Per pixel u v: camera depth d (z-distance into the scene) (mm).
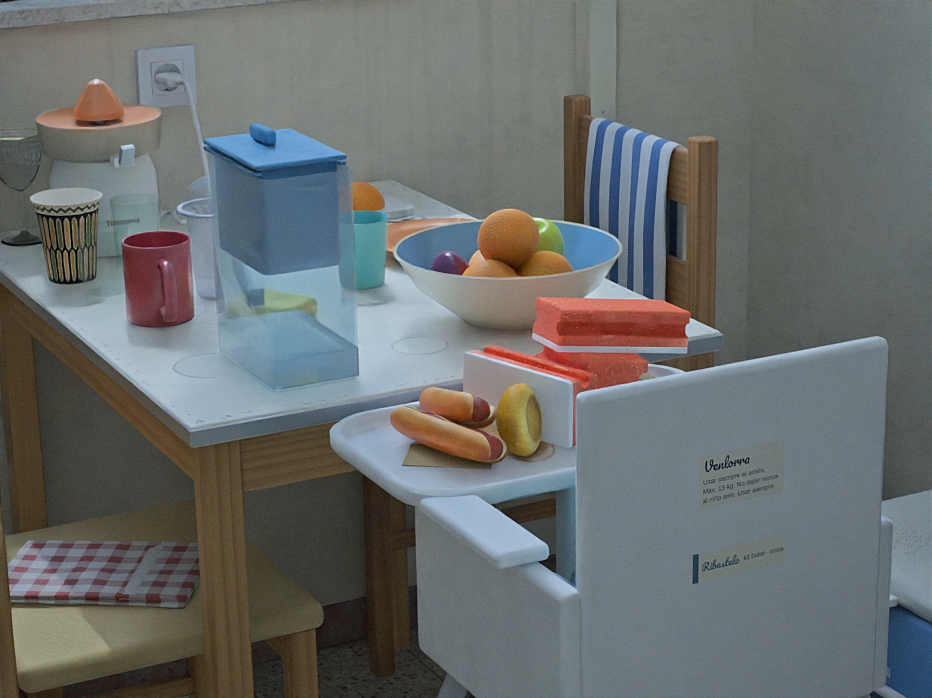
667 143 3026
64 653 2379
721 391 1888
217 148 2369
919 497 3098
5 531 3147
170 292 2525
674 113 3486
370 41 3207
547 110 3377
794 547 1973
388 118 3254
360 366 2423
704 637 1952
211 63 3103
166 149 3106
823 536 1985
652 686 1939
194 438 2245
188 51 3070
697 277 2993
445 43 3265
